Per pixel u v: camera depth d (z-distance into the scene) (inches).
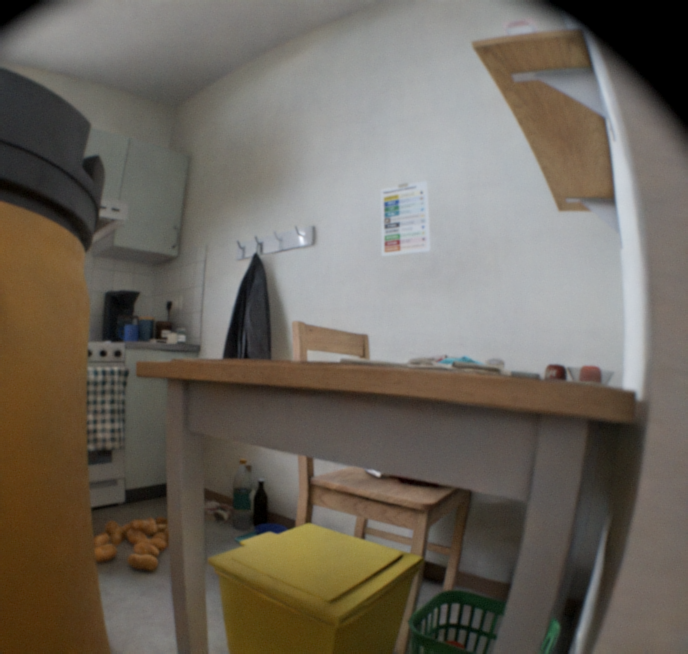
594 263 42.41
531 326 49.46
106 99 84.79
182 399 27.15
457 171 53.16
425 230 58.02
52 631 23.26
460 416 15.91
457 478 16.12
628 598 8.36
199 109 93.12
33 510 22.38
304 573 28.72
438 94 52.41
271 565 29.75
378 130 60.75
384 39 56.31
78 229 27.67
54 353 23.99
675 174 6.44
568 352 46.42
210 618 48.34
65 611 25.06
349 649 25.54
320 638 24.58
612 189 31.38
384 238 62.75
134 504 88.41
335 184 67.77
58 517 25.11
